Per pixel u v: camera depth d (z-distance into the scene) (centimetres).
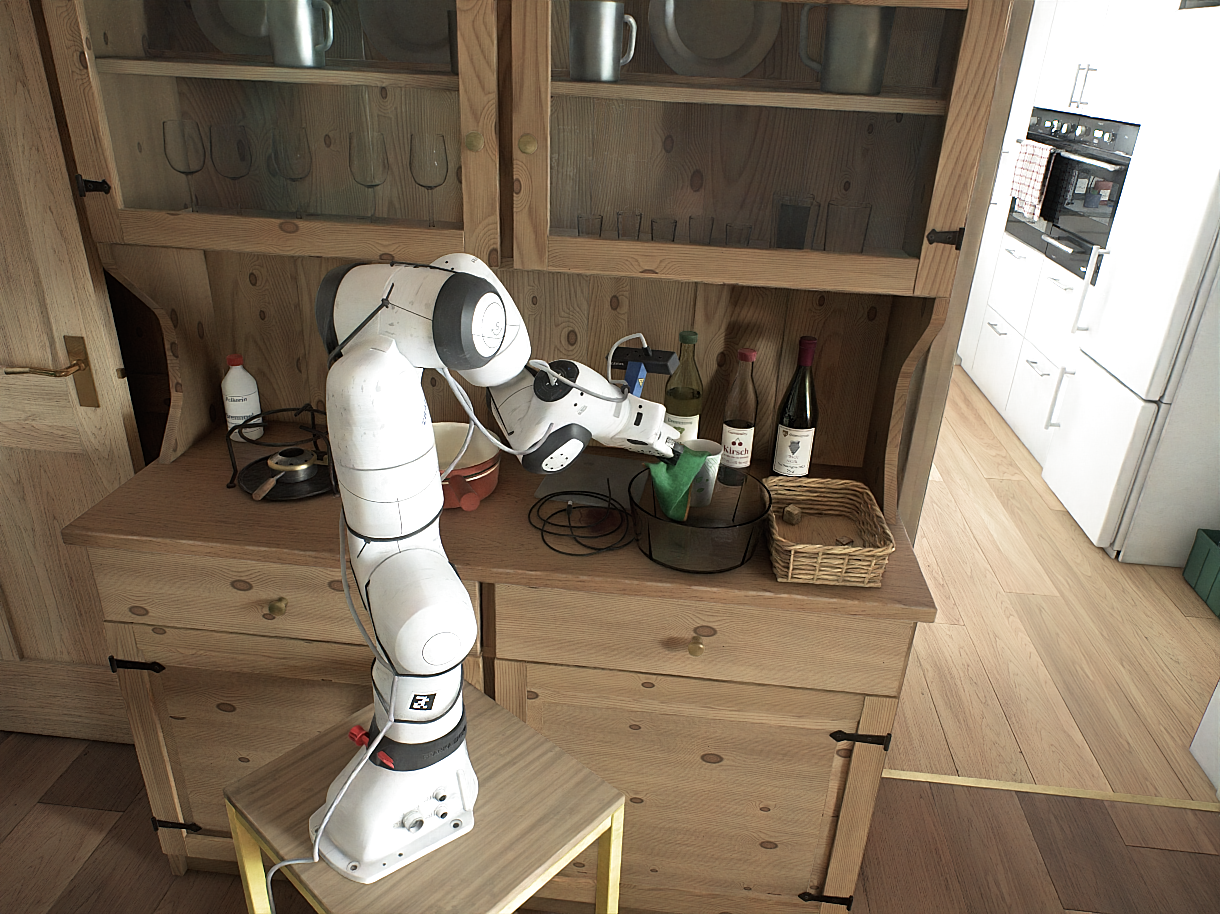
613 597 140.0
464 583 141.7
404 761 107.3
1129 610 289.6
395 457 90.1
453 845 110.6
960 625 277.9
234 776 166.5
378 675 103.4
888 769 219.9
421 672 95.5
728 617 139.5
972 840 201.1
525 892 107.5
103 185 138.3
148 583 148.1
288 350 180.2
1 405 177.5
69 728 215.7
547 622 143.4
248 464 164.7
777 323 167.7
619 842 122.5
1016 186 414.3
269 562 142.3
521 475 168.9
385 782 107.4
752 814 157.6
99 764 210.6
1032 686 252.0
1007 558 316.8
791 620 138.6
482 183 132.6
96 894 179.2
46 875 182.8
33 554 195.0
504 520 152.7
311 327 177.5
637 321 170.3
